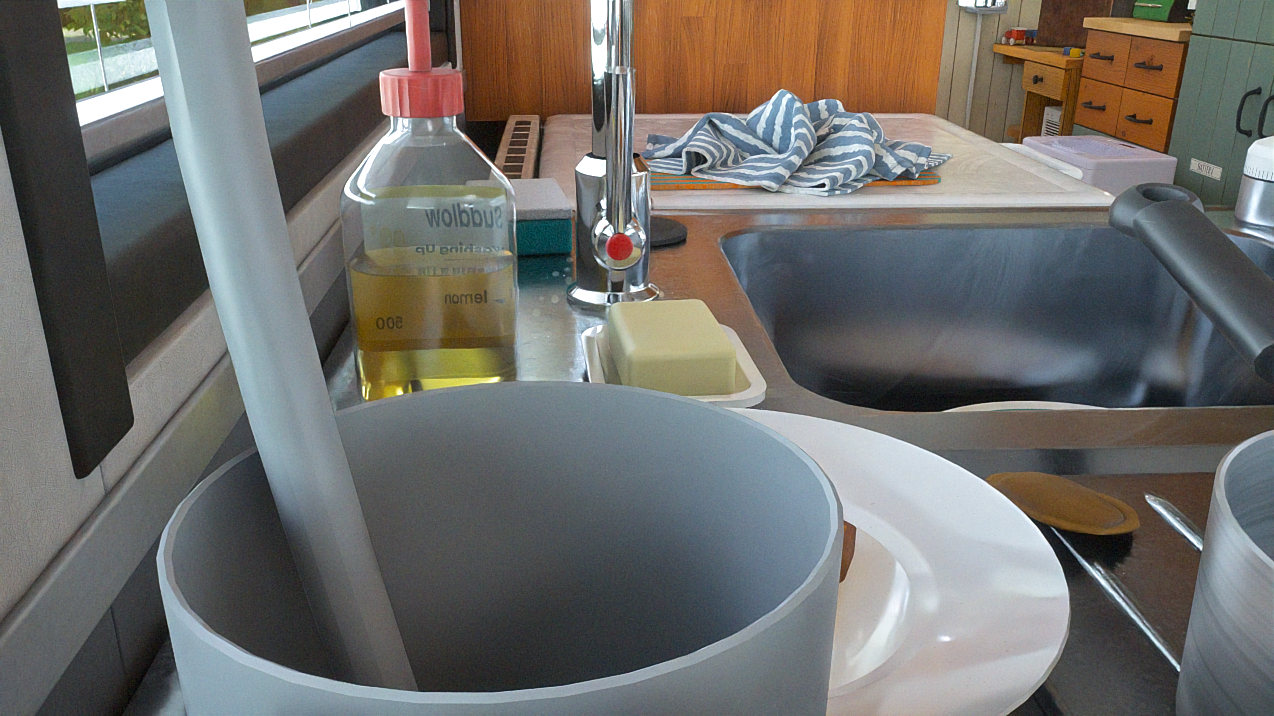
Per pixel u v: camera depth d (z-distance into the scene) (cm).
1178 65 307.4
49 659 23.8
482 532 20.4
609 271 57.4
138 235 32.3
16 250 23.4
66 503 25.6
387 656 16.8
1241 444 27.6
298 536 15.9
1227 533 24.0
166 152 45.2
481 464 20.0
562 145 105.7
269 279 15.2
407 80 40.3
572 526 20.5
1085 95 362.7
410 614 20.2
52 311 24.6
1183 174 306.0
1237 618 23.5
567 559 20.8
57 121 24.8
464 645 21.0
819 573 13.1
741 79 128.5
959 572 32.5
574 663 21.5
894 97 130.5
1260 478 28.7
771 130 95.3
